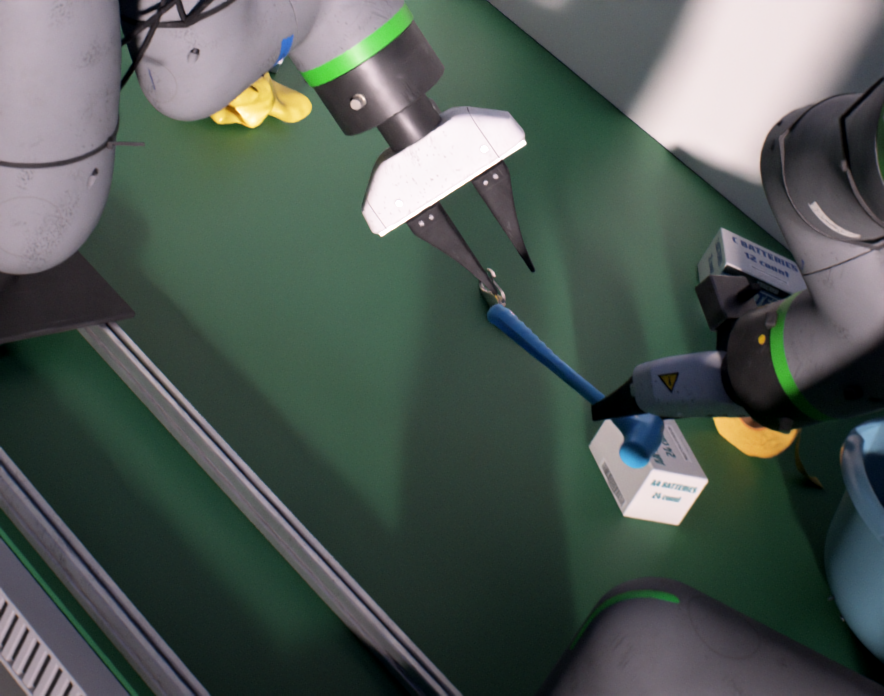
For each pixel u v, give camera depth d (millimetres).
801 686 1108
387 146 2130
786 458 1936
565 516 1668
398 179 1609
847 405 1449
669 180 2412
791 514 1845
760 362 1490
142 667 1270
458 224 2048
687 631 1106
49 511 1341
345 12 1552
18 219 1269
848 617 1688
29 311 1521
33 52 1215
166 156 1887
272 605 1396
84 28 1227
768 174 1429
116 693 1254
